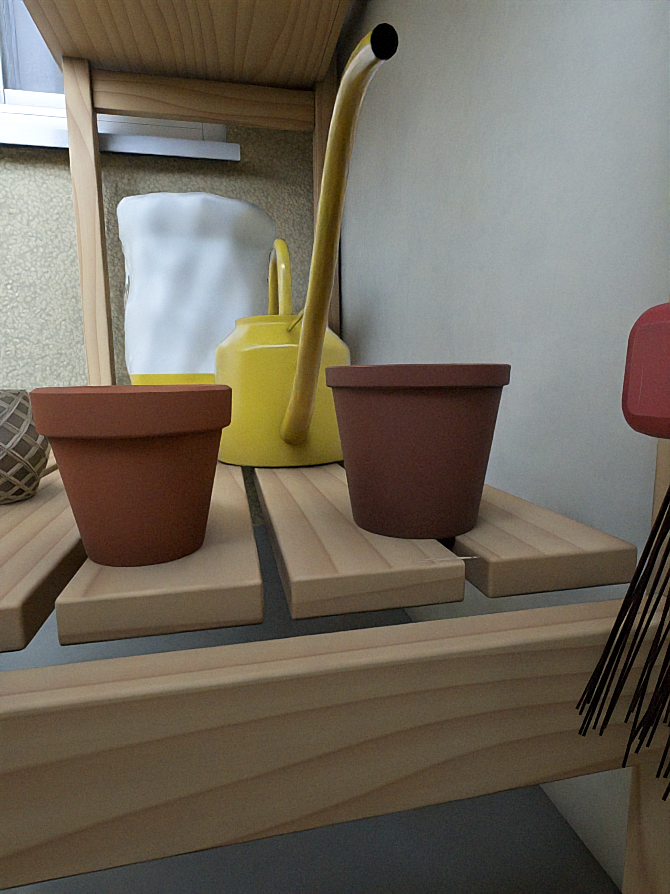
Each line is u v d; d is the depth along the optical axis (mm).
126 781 155
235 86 876
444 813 362
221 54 811
